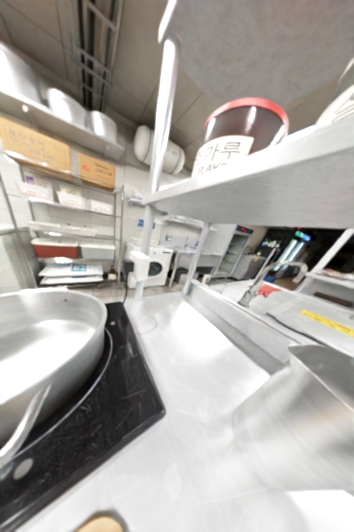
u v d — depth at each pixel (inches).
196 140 60.94
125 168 64.15
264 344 13.27
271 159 3.66
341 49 7.40
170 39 7.99
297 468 4.50
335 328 19.04
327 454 3.82
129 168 64.92
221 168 5.03
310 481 4.36
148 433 6.17
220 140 7.41
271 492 5.58
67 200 47.10
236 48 8.05
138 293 17.33
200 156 8.52
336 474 3.79
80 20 27.44
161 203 10.57
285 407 4.81
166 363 10.29
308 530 4.94
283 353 11.95
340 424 3.54
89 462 4.46
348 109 4.07
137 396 6.40
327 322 20.44
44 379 4.03
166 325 14.47
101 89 44.83
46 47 35.92
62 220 62.42
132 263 12.45
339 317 23.04
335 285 73.02
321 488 4.32
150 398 6.41
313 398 4.09
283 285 145.16
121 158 61.53
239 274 123.48
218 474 5.80
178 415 7.46
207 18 7.13
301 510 5.30
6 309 7.70
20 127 35.85
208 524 4.75
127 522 4.56
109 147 51.15
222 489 5.46
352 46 7.24
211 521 4.81
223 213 10.33
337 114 4.31
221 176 5.05
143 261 11.93
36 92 38.22
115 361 7.85
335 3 6.11
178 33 7.85
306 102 38.34
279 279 172.44
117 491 5.05
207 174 5.62
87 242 72.45
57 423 5.16
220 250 102.84
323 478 4.06
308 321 19.75
